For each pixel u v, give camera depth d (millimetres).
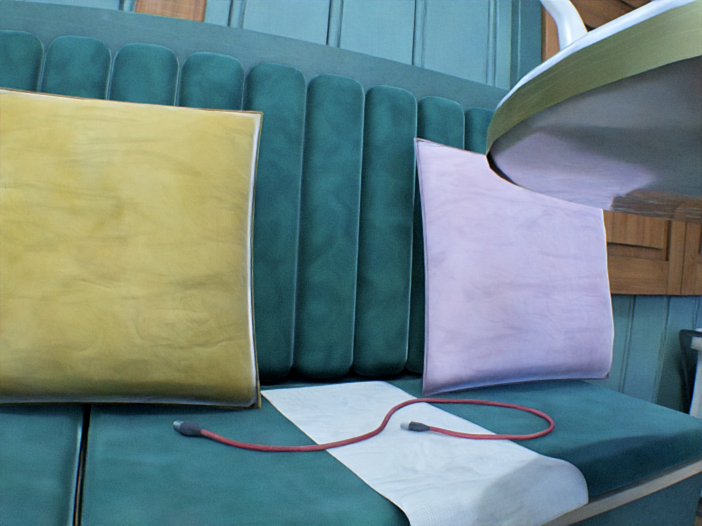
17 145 513
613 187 301
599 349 820
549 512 439
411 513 399
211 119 628
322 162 799
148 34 712
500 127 206
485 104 963
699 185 247
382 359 839
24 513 324
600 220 870
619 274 1200
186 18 771
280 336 770
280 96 768
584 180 287
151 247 554
